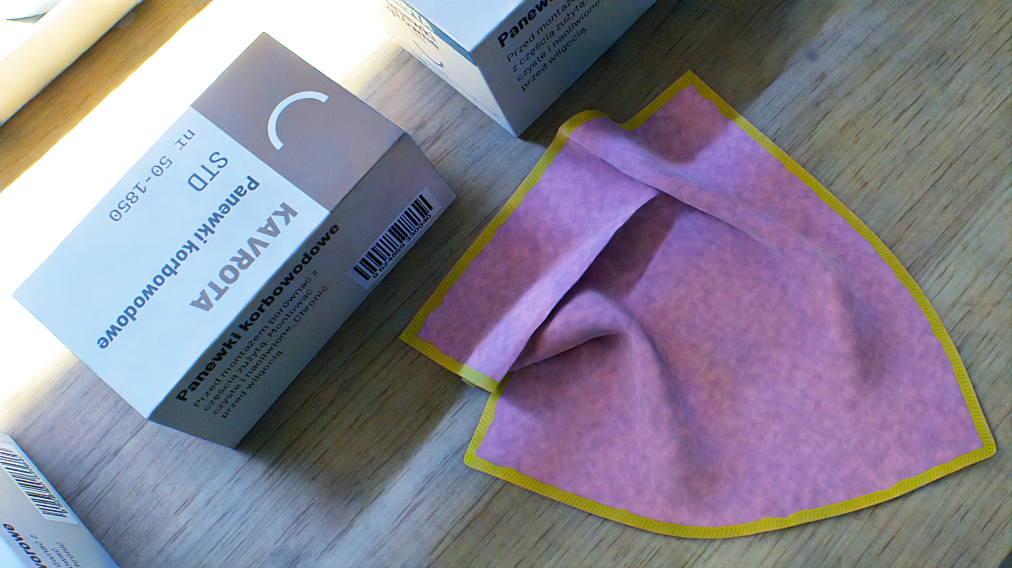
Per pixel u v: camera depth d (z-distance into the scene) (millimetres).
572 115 474
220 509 414
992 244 454
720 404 428
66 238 384
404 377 433
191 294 376
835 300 427
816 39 488
